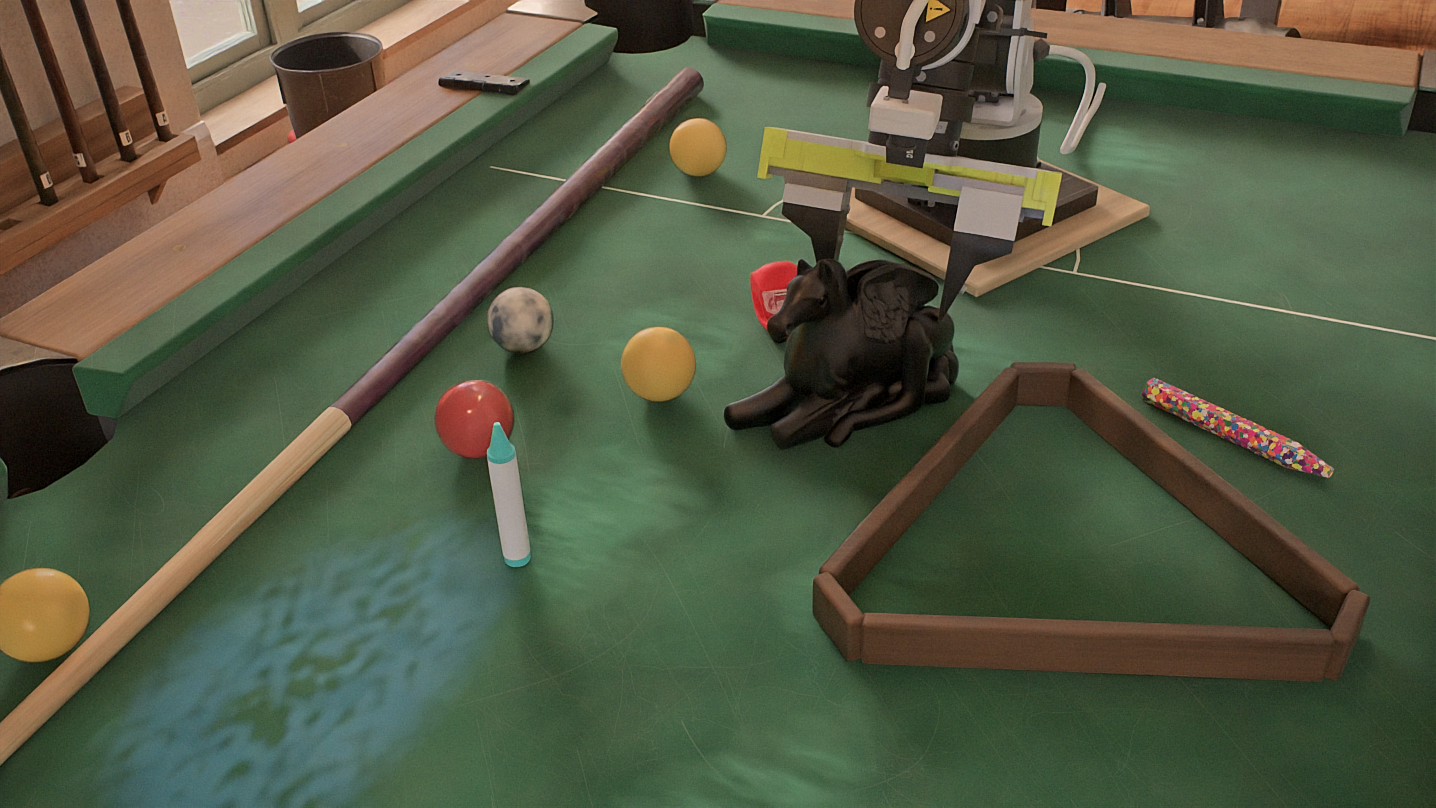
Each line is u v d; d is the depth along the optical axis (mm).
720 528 820
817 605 743
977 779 660
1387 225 1094
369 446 901
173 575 780
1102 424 872
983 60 1015
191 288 1001
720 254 1096
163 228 1082
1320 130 1244
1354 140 1224
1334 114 1224
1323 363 939
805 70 1408
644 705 707
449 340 1005
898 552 796
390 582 790
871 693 708
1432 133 1230
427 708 711
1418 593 753
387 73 3532
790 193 866
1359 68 1256
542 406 931
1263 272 1041
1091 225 1090
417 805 660
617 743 687
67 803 669
